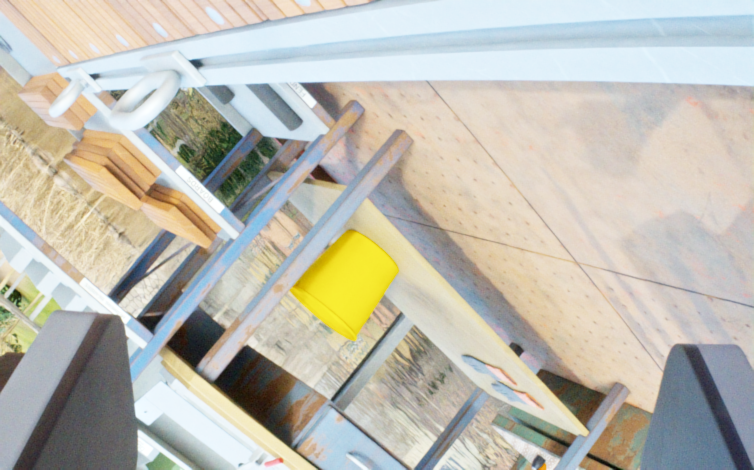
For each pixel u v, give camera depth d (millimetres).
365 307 2638
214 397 2215
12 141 25935
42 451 70
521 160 2068
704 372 85
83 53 1075
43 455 70
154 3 698
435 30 426
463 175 2396
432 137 2322
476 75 437
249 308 2283
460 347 3065
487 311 3378
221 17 620
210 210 2306
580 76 372
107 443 89
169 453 2716
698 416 83
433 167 2500
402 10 431
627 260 2117
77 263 28140
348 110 2452
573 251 2308
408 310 3134
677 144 1548
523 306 3012
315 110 2407
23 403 75
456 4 392
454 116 2120
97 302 2192
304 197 2778
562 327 2909
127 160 2188
